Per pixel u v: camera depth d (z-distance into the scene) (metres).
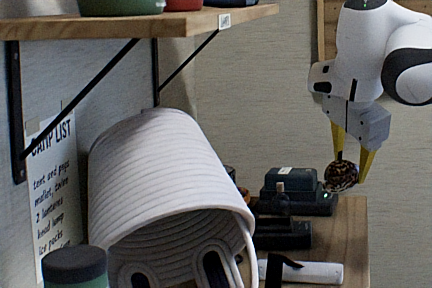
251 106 1.674
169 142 0.923
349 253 1.253
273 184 1.494
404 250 1.666
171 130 0.945
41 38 0.670
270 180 1.494
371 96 1.138
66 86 0.930
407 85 1.006
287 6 1.657
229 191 0.905
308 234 1.277
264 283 1.126
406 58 1.005
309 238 1.277
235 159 1.682
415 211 1.660
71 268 0.684
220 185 0.901
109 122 1.091
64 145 0.915
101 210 0.868
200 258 0.995
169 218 1.040
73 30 0.667
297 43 1.660
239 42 1.668
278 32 1.661
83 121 0.986
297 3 1.655
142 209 0.832
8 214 0.759
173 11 0.877
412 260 1.666
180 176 0.877
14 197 0.775
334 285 1.113
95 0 0.717
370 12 1.062
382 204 1.665
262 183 1.681
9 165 0.766
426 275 1.666
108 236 0.829
